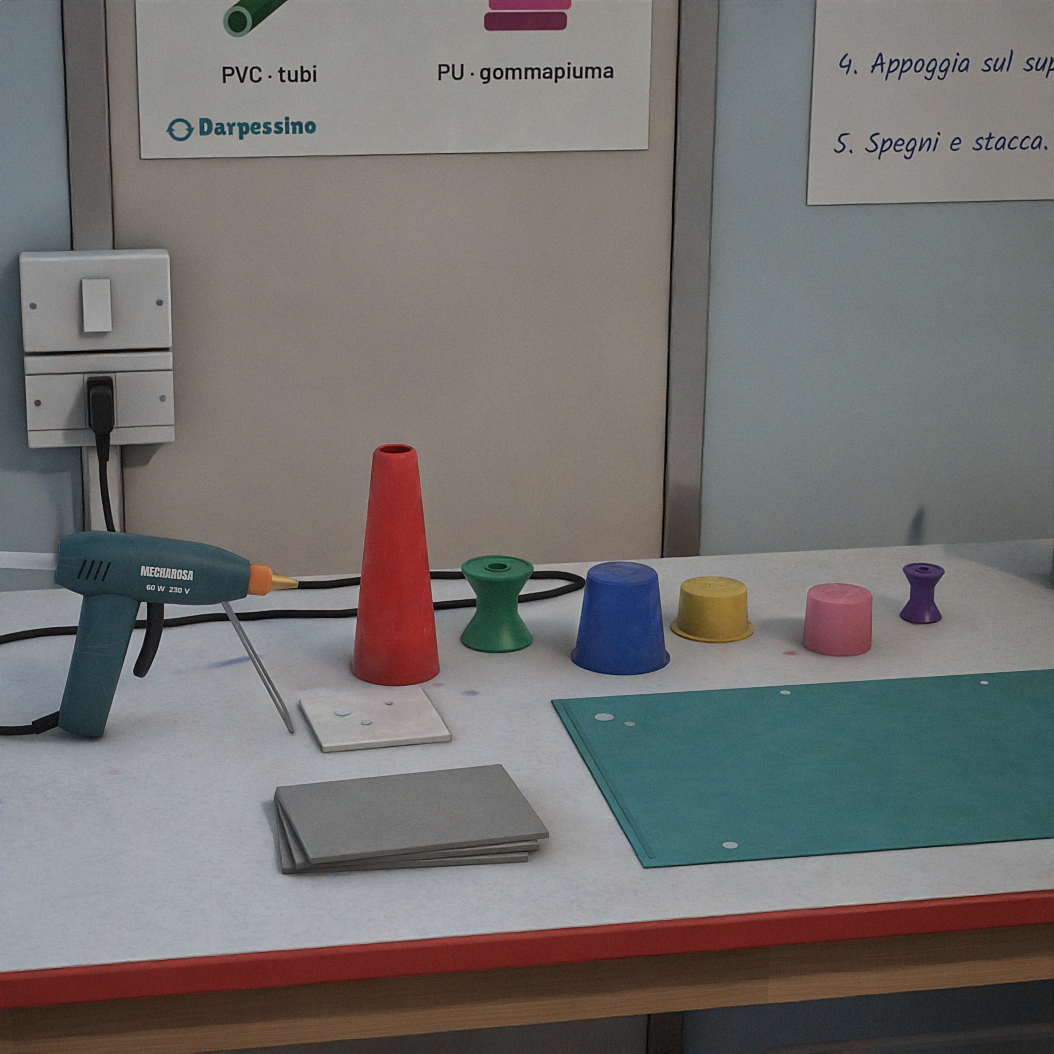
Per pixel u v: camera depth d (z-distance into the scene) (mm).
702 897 1485
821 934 1478
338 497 2121
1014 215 2164
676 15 2053
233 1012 1463
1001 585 2041
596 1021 2324
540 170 2070
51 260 1978
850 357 2174
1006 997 2404
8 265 2008
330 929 1438
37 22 1956
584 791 1631
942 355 2191
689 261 2113
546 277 2099
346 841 1518
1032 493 2248
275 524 2117
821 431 2190
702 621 1905
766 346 2156
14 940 1420
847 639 1874
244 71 1996
